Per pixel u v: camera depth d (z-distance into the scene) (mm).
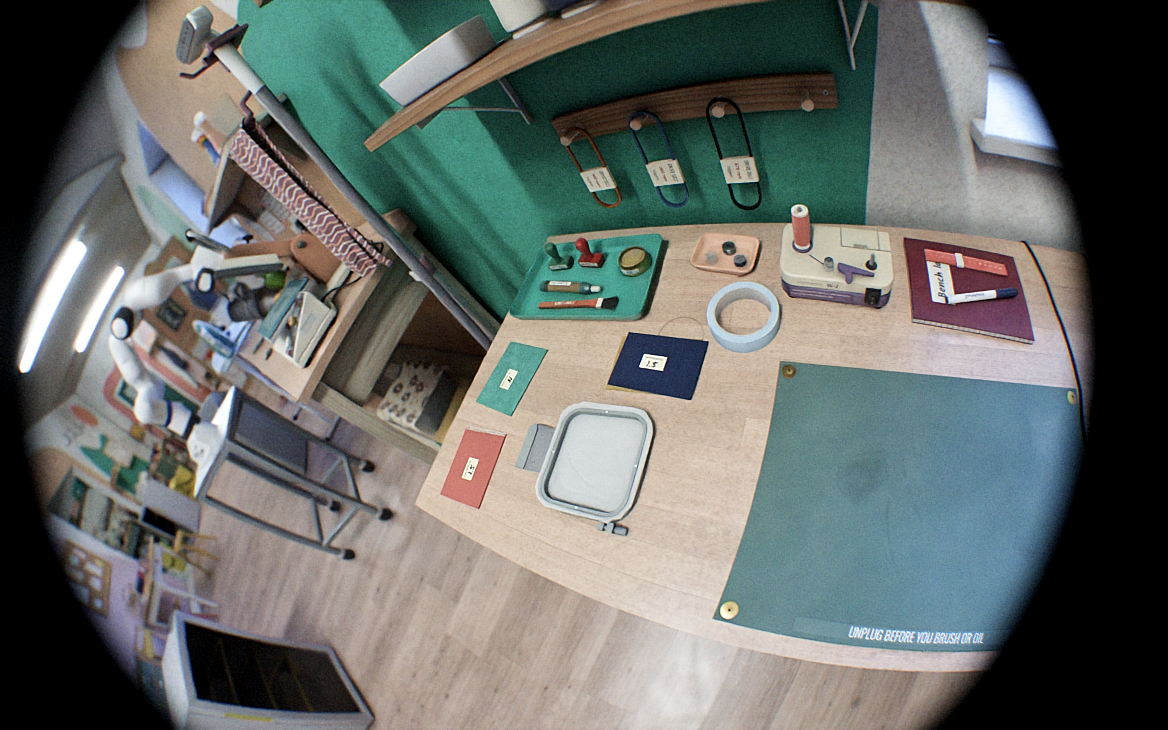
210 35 277
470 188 788
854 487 297
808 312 432
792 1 249
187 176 1805
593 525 430
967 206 306
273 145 528
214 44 285
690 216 633
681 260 590
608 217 720
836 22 241
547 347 629
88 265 2022
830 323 407
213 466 1006
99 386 3501
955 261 316
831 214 482
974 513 193
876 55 244
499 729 845
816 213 497
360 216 1056
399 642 1208
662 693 755
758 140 446
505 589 1182
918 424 283
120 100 737
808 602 260
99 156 1087
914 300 340
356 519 1731
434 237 1018
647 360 516
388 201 936
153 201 2009
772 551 311
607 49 417
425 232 1011
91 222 1648
